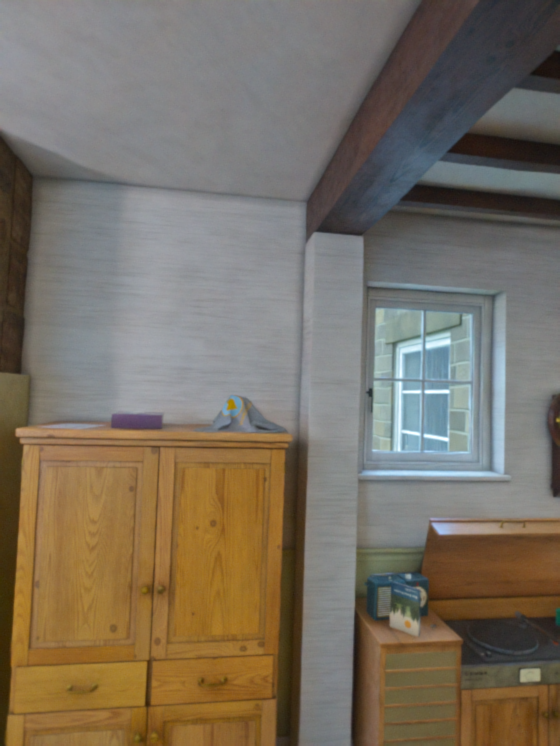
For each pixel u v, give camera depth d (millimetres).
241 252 2492
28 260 2332
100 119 1837
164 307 2421
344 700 2253
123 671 1814
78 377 2344
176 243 2443
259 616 1906
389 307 2763
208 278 2460
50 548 1796
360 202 1965
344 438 2307
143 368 2392
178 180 2343
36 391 2312
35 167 2256
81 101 1726
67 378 2336
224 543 1894
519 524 2453
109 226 2397
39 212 2349
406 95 1306
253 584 1904
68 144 2033
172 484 1871
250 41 1404
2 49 1473
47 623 1784
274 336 2499
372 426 2715
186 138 1953
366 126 1614
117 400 2367
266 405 2478
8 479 2089
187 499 1880
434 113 1350
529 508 2677
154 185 2409
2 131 1947
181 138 1954
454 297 2797
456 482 2618
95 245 2382
